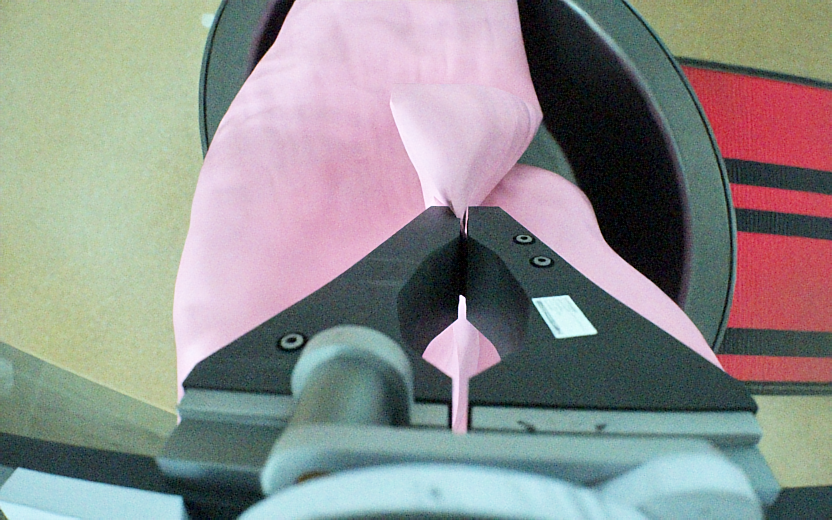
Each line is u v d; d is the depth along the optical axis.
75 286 0.264
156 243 0.267
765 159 0.276
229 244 0.182
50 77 0.277
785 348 0.264
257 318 0.182
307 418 0.053
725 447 0.062
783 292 0.268
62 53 0.279
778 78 0.282
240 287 0.182
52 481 0.064
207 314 0.178
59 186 0.270
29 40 0.280
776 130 0.278
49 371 1.086
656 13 0.289
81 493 0.063
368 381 0.059
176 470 0.064
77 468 0.067
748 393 0.067
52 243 0.266
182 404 0.070
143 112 0.276
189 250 0.180
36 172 0.270
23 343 0.260
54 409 1.077
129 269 0.266
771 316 0.266
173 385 0.259
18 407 1.075
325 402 0.055
